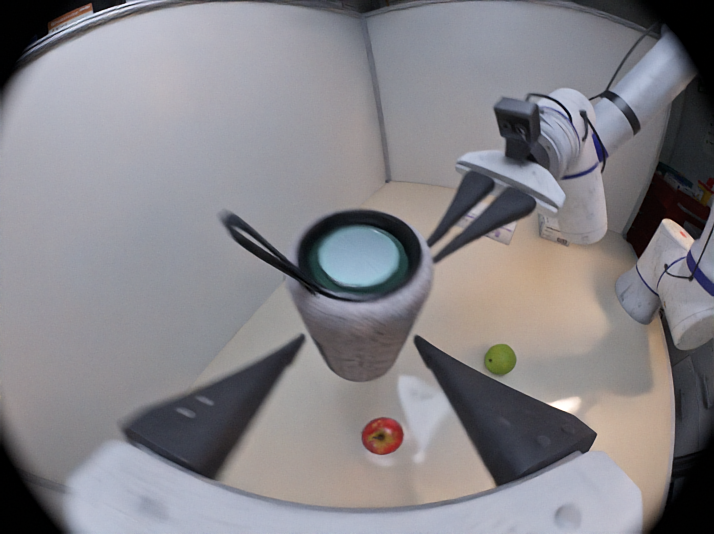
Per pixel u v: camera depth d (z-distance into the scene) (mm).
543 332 406
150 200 312
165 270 378
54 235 147
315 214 761
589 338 344
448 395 82
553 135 152
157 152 291
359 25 574
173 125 296
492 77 530
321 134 660
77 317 203
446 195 934
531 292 493
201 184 402
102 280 252
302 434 368
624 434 150
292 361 118
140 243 316
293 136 572
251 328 595
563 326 395
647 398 159
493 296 518
